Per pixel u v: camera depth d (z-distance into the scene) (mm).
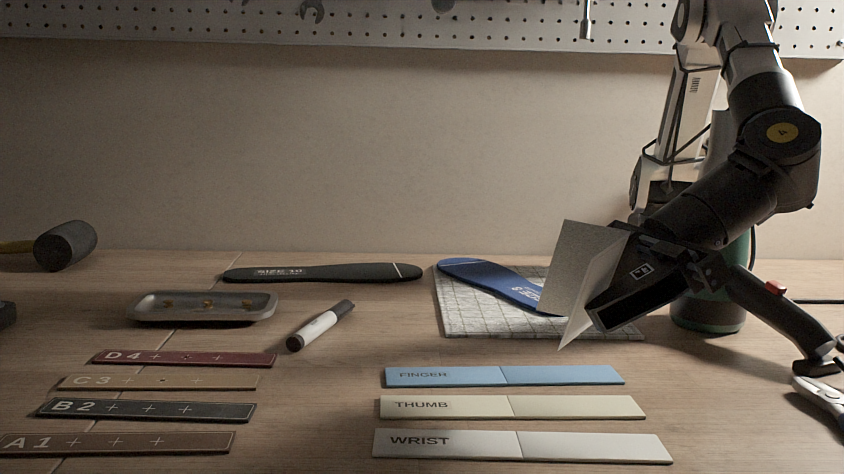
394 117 1093
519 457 517
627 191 1132
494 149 1110
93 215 1111
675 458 526
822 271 1084
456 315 823
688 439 555
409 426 565
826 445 551
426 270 1032
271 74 1073
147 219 1115
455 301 876
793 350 751
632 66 1089
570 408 596
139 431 546
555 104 1098
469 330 775
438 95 1088
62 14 1024
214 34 1037
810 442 555
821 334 683
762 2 732
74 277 953
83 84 1066
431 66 1078
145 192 1106
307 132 1094
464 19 1045
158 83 1070
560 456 519
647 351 738
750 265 1022
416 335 768
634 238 611
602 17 1051
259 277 952
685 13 772
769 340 779
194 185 1106
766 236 1157
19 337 733
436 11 989
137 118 1080
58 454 508
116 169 1096
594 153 1117
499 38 1052
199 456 513
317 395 616
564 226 550
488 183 1122
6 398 596
